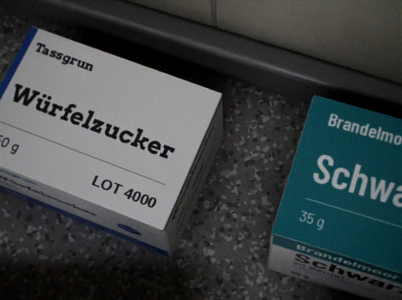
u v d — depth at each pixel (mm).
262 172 416
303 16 379
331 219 341
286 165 417
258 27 403
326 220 341
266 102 430
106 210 365
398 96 397
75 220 412
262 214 408
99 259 404
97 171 367
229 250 402
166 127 373
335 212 342
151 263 402
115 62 387
